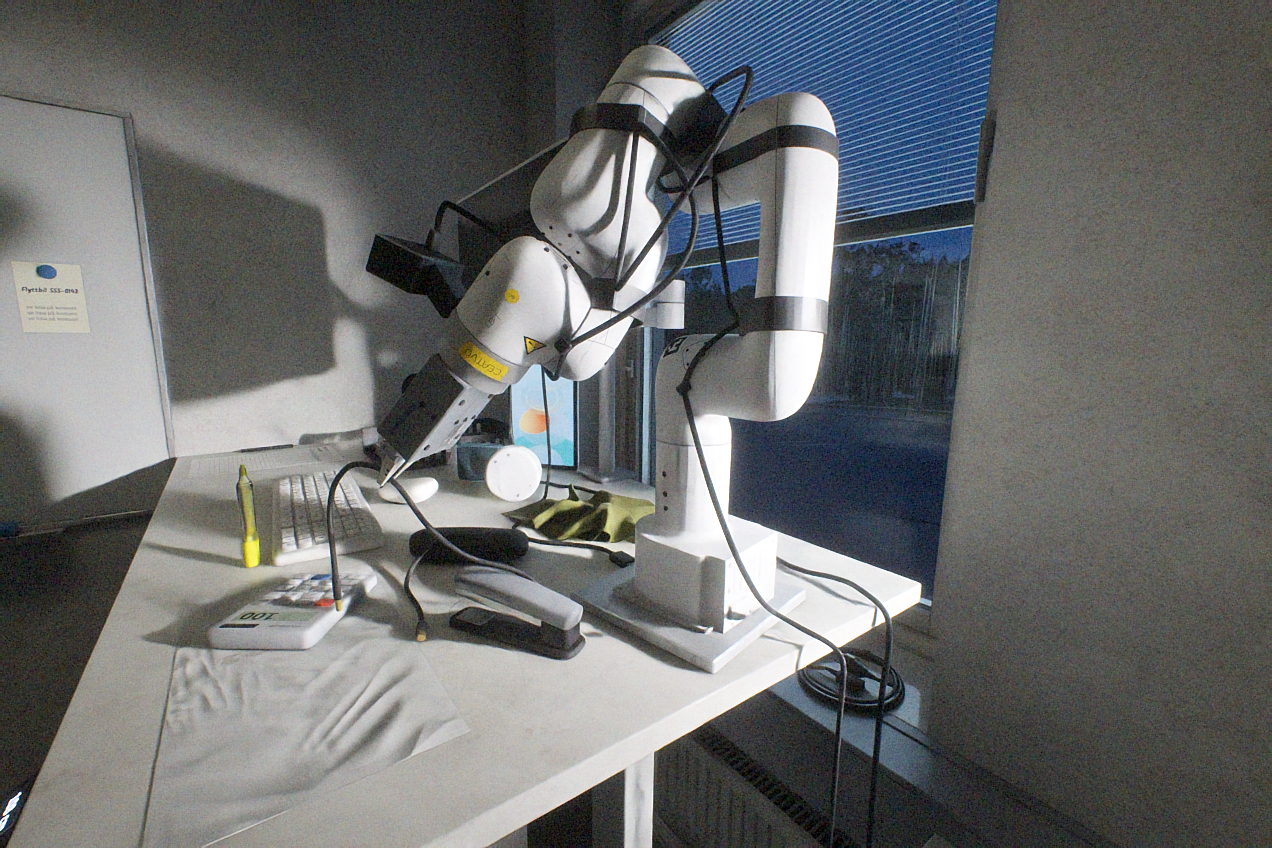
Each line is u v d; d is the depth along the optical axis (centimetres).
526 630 53.2
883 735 86.2
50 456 121.4
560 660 49.6
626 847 59.9
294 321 146.4
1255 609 56.6
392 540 78.6
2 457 117.1
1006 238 71.6
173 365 132.8
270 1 134.1
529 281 39.9
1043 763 73.6
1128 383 63.1
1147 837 65.4
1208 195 56.7
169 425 132.5
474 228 105.8
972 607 79.2
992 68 90.4
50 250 117.0
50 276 116.9
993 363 74.1
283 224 141.9
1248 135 54.1
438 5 156.4
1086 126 64.0
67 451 122.9
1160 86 58.8
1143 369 61.9
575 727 41.1
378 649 51.0
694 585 52.1
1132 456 63.4
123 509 130.0
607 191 42.6
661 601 55.3
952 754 82.4
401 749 38.7
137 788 35.3
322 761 37.5
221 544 76.6
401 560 71.6
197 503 95.2
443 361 43.5
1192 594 60.4
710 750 116.4
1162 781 63.8
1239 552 57.2
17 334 115.9
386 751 38.5
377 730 40.5
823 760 88.8
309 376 150.3
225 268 136.1
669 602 54.6
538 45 165.8
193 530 82.0
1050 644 71.7
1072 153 65.3
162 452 132.8
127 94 121.6
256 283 140.3
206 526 83.8
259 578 66.0
